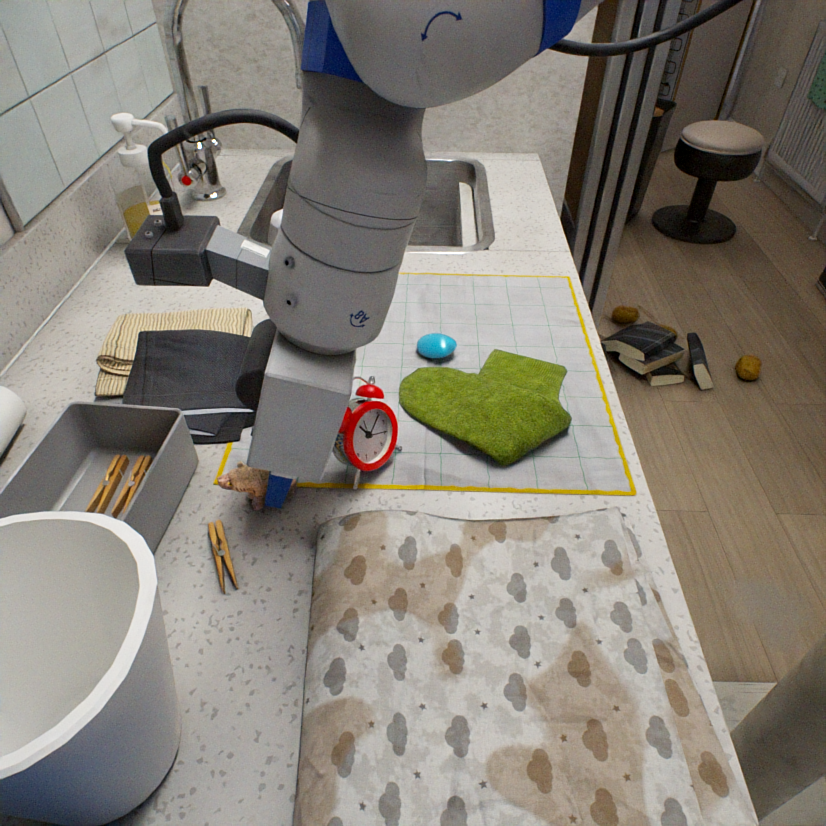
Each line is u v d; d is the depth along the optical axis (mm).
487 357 640
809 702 763
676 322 2294
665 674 387
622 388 2009
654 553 462
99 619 341
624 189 1073
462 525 469
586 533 458
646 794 336
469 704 373
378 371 622
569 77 998
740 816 330
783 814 1104
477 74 245
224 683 389
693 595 1448
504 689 380
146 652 264
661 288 2474
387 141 294
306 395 349
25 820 333
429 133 1065
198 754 358
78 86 754
